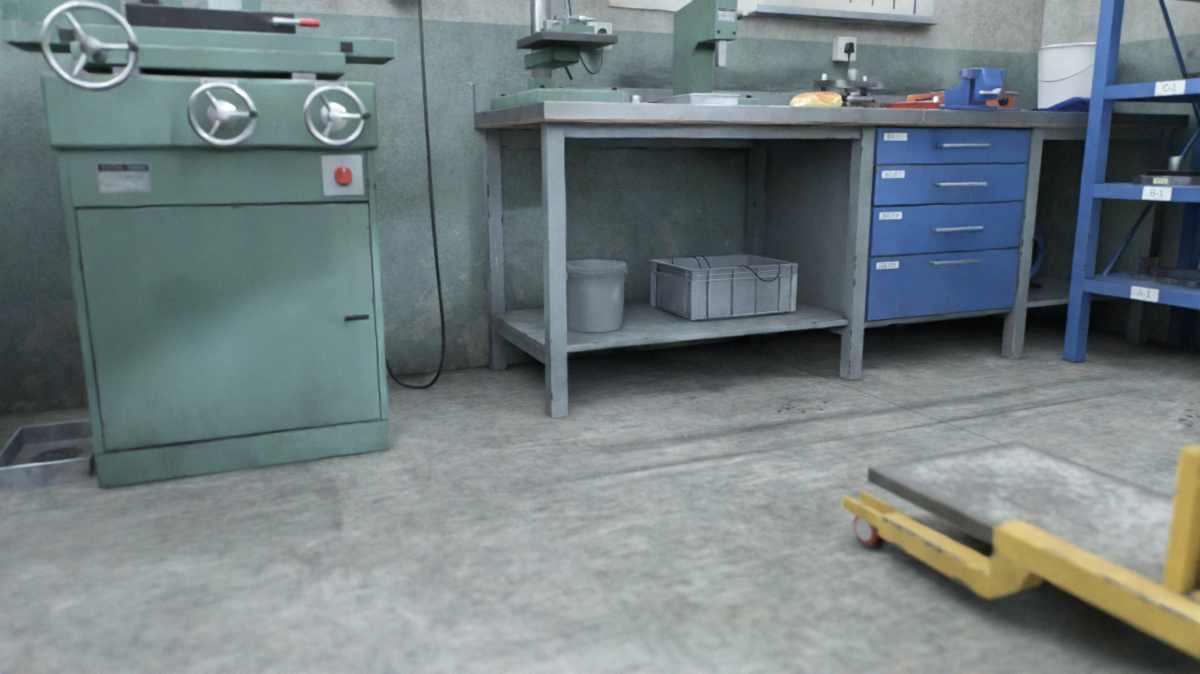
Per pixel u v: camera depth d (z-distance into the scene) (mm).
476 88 2810
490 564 1559
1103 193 2888
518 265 2999
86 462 1978
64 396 2527
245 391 2003
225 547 1632
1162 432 2282
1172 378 2826
